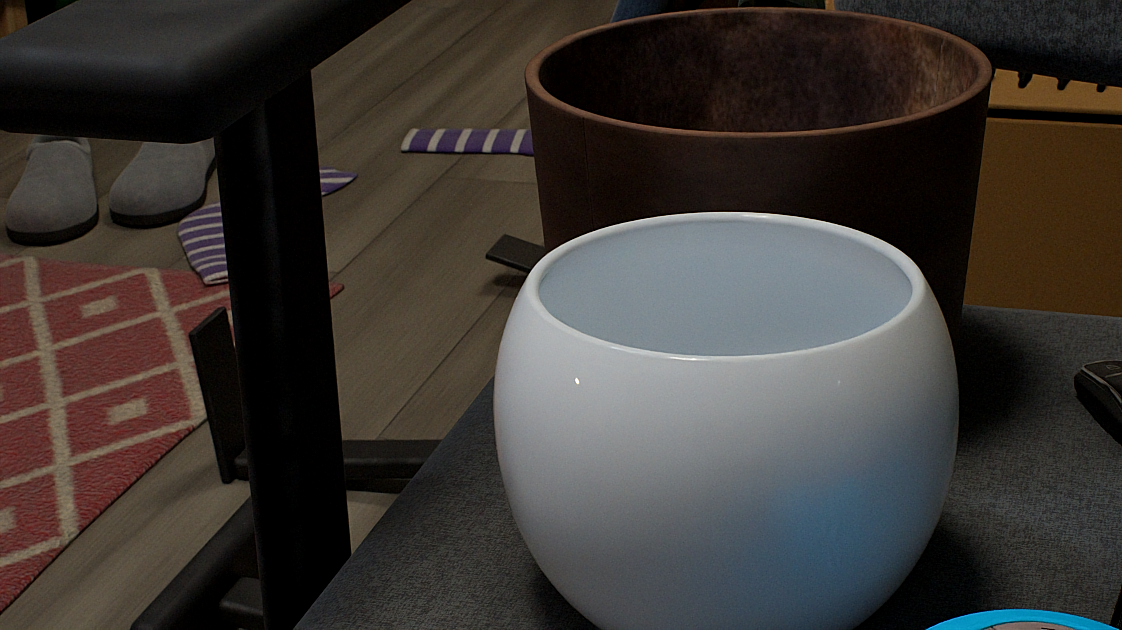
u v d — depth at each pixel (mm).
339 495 725
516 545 673
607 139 674
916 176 674
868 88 790
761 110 811
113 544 1662
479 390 1911
